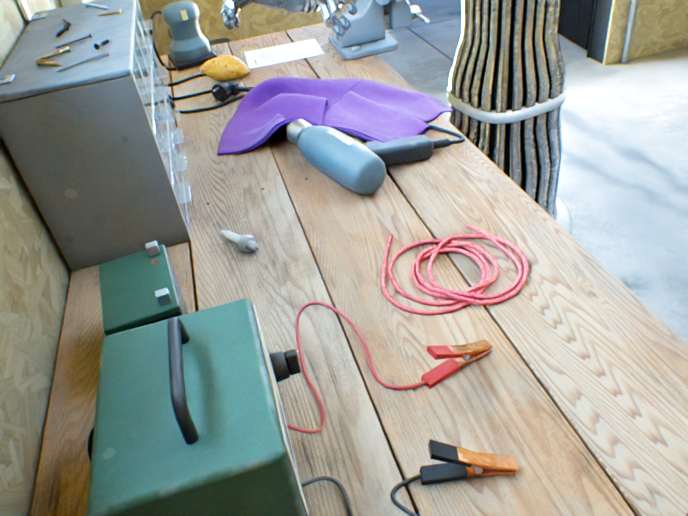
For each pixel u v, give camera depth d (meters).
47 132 0.655
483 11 1.453
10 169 0.668
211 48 1.468
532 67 1.494
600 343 0.565
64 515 0.486
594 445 0.480
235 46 1.458
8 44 0.778
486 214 0.758
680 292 1.849
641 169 2.436
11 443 0.503
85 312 0.695
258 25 2.682
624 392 0.517
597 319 0.590
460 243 0.701
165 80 1.317
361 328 0.619
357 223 0.776
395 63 3.757
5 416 0.506
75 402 0.584
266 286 0.694
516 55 1.470
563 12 3.662
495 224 0.738
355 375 0.569
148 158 0.705
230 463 0.374
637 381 0.525
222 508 0.389
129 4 0.891
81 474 0.516
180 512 0.378
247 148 0.974
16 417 0.525
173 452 0.386
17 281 0.605
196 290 0.704
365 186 0.798
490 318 0.609
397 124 0.960
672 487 0.445
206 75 1.309
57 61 0.695
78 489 0.504
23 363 0.568
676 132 2.643
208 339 0.467
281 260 0.731
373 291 0.664
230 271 0.725
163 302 0.551
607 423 0.495
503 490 0.459
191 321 0.487
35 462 0.538
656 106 2.866
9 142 0.650
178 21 1.304
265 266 0.725
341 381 0.565
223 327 0.476
